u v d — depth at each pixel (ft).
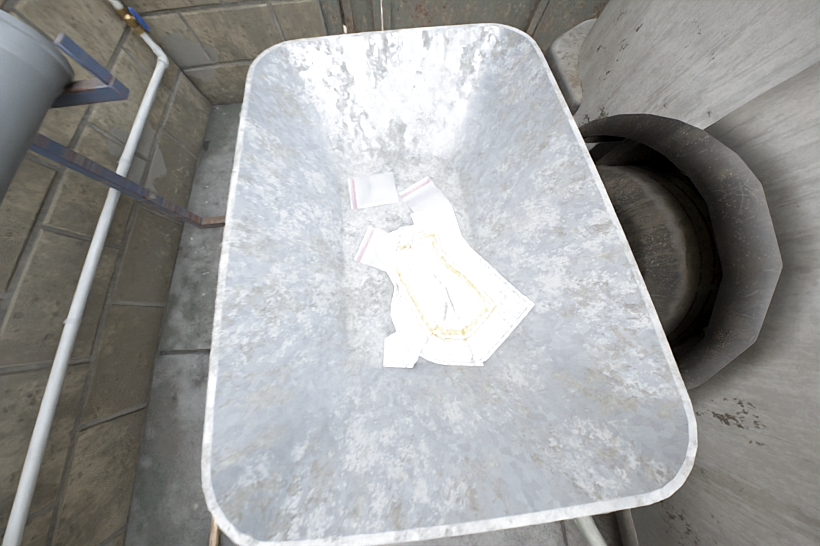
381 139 1.963
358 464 0.944
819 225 0.674
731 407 0.905
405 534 0.710
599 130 1.441
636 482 0.760
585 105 1.530
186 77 3.395
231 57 3.209
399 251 1.683
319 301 1.477
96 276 2.178
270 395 1.039
